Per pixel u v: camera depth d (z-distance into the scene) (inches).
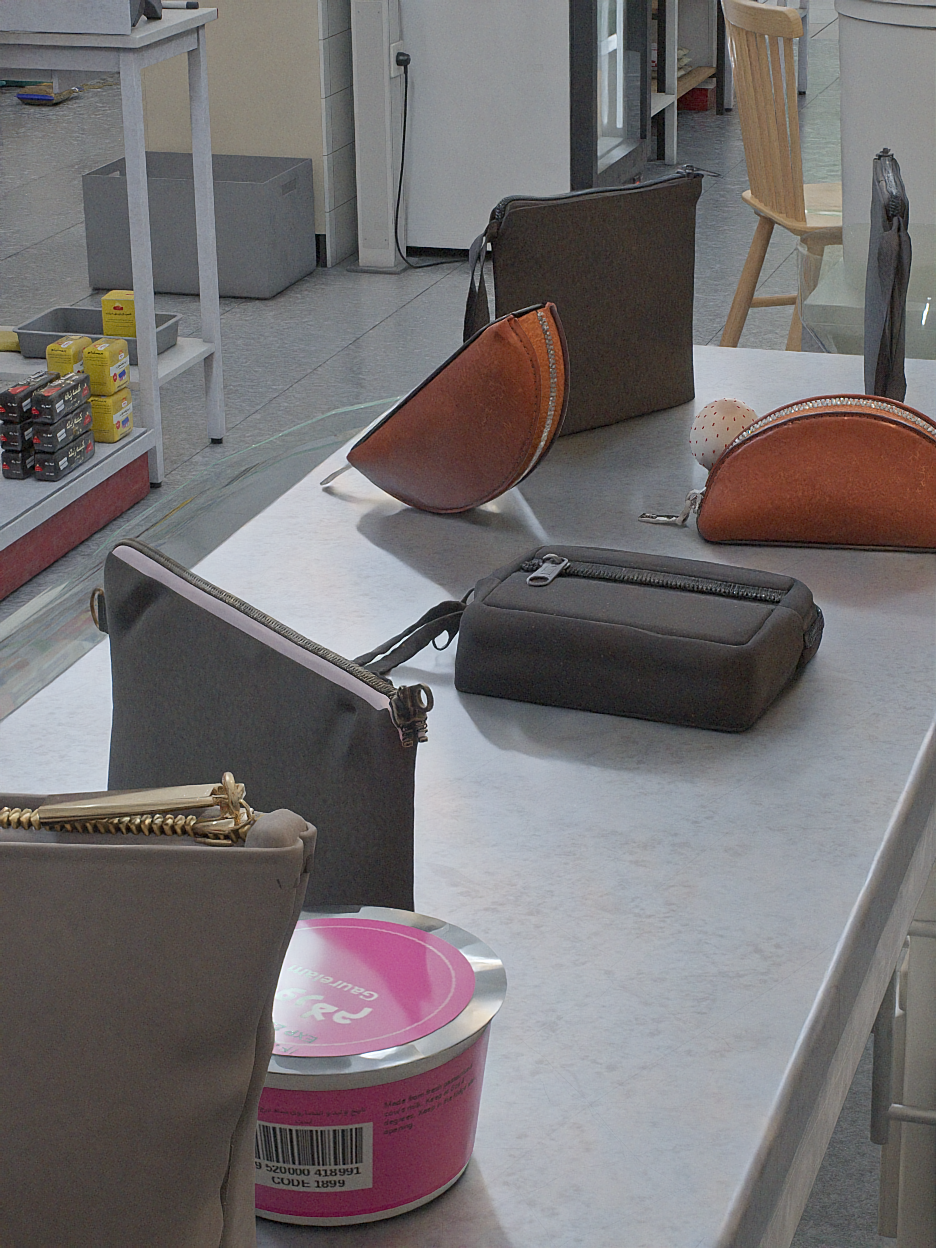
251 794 33.40
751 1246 29.06
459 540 48.73
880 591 45.87
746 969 33.32
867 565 47.11
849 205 108.62
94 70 206.94
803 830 37.04
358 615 45.21
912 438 47.53
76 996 20.06
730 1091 30.60
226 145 287.48
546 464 52.93
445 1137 28.23
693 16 368.77
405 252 289.14
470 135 284.99
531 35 279.41
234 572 47.32
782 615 41.18
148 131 289.63
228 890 19.69
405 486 50.09
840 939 34.04
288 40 281.47
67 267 290.90
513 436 48.24
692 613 40.94
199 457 225.08
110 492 208.37
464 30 281.38
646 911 34.84
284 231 277.66
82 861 19.99
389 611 45.36
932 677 42.19
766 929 34.31
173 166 287.99
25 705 41.74
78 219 313.59
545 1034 31.89
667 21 331.96
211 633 34.20
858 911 34.80
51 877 20.08
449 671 42.77
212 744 34.12
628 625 40.68
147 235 210.72
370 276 284.60
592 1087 30.74
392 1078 27.39
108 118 375.38
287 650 32.72
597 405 54.76
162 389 244.85
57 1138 20.22
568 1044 31.66
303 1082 27.21
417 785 38.67
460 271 286.05
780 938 34.07
